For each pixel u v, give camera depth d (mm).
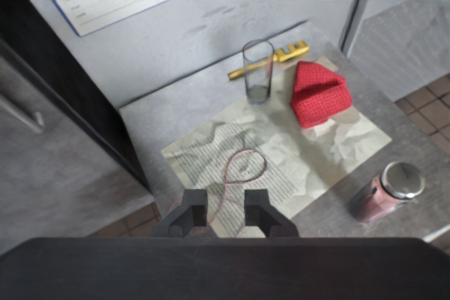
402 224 520
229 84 712
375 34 934
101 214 1191
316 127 629
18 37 643
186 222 160
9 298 104
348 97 639
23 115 579
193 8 601
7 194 824
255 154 615
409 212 528
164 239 129
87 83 1088
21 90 590
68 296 105
